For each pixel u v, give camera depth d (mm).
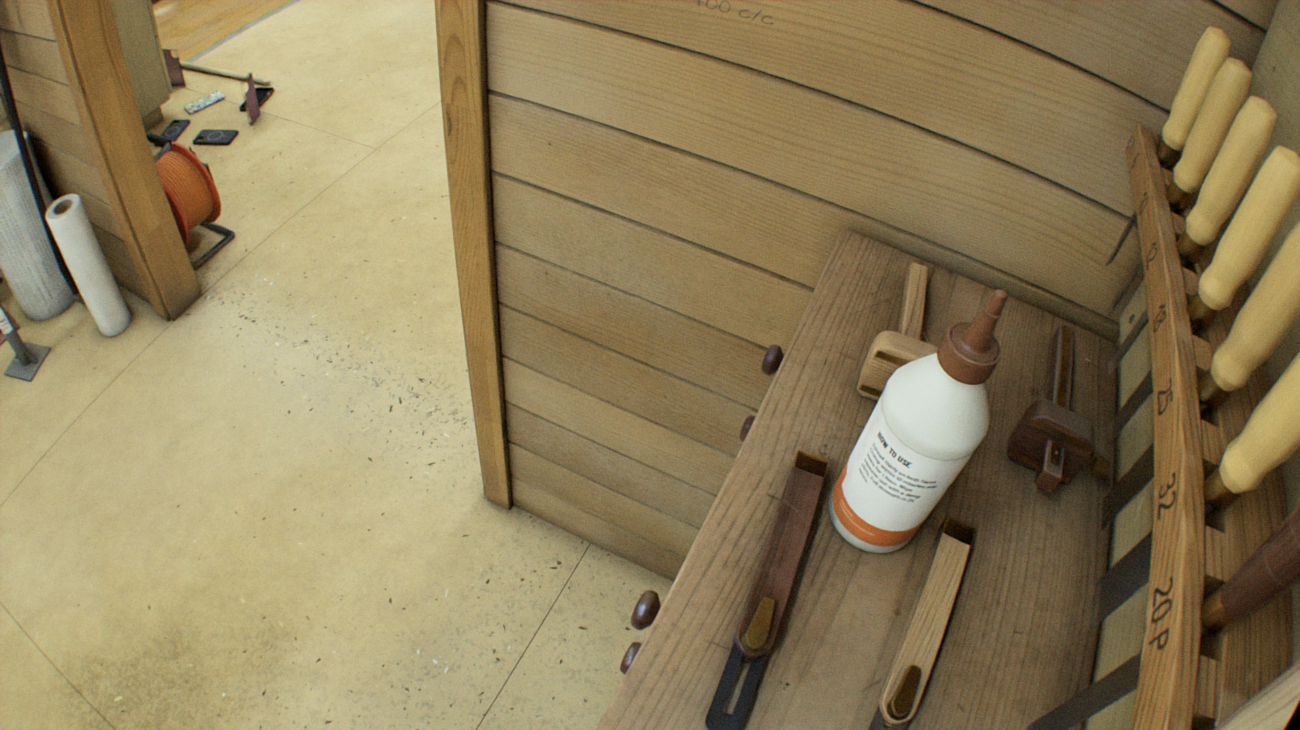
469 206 968
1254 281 376
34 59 1305
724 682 433
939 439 410
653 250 900
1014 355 646
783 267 829
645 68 738
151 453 1517
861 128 677
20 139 1378
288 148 2302
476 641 1330
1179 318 351
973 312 679
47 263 1655
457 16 772
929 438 411
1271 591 196
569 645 1341
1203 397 309
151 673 1192
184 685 1191
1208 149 388
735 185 786
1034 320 680
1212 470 288
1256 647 221
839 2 604
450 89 848
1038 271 680
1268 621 228
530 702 1263
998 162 633
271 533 1430
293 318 1817
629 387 1095
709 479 1158
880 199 717
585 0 713
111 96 1331
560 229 946
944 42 583
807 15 626
